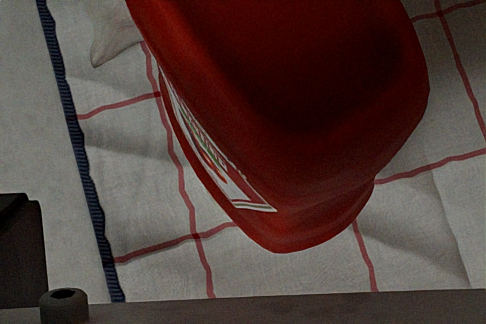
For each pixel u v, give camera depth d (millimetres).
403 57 192
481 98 362
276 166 193
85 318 77
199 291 346
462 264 347
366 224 351
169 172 358
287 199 208
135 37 348
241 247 350
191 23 196
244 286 346
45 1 376
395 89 191
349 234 350
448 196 353
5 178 360
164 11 197
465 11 372
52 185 359
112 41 353
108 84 367
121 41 353
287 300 81
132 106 365
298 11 196
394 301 79
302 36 195
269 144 189
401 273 347
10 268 134
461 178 354
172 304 82
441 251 348
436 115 361
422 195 353
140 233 352
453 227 350
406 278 346
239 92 191
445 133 359
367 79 192
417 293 82
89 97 366
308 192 205
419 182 354
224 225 352
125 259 349
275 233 275
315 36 195
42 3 376
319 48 194
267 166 195
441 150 357
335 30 195
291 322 72
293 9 197
